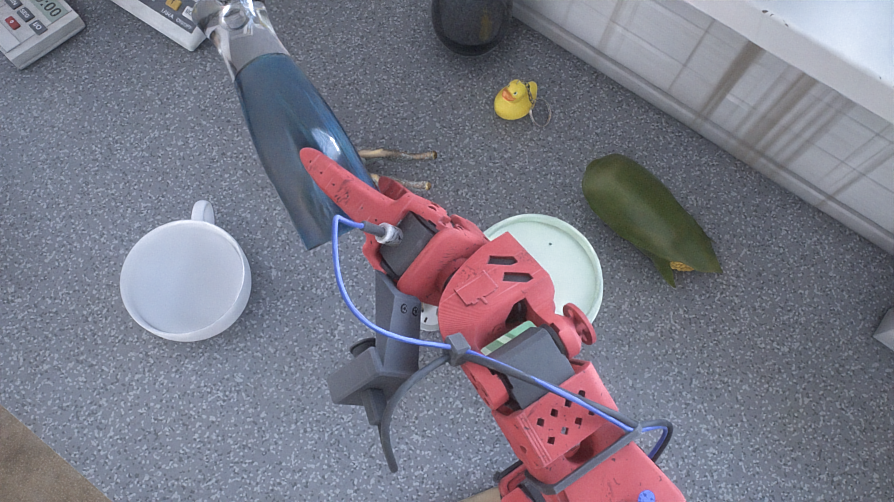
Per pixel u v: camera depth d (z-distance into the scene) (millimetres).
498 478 514
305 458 587
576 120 711
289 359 615
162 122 688
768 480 599
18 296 622
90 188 661
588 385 327
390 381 350
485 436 600
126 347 612
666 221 613
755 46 585
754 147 681
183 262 625
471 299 344
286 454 587
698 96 673
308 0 746
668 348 634
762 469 602
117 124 685
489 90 719
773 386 627
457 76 723
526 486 449
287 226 657
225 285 627
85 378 601
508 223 498
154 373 605
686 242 623
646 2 622
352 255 650
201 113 694
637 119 715
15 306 619
